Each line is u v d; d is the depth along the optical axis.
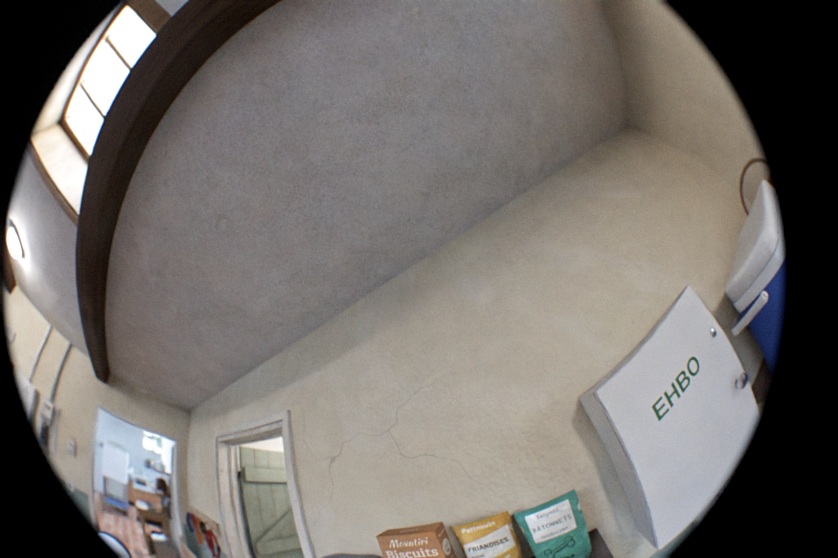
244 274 0.722
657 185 0.412
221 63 0.260
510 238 0.731
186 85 0.252
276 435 0.862
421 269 0.883
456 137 0.600
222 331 0.874
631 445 0.150
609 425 0.213
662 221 0.370
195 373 1.045
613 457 0.201
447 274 0.800
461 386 0.549
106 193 0.221
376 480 0.482
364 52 0.369
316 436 0.672
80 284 0.265
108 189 0.223
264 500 0.840
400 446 0.524
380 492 0.451
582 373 0.386
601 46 0.285
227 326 0.863
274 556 0.481
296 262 0.760
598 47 0.295
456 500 0.357
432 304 0.762
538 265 0.617
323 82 0.405
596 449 0.259
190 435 1.228
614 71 0.368
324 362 0.873
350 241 0.768
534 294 0.577
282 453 1.288
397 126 0.543
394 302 0.859
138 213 0.402
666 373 0.166
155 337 0.752
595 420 0.277
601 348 0.384
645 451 0.122
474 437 0.447
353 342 0.852
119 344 0.667
